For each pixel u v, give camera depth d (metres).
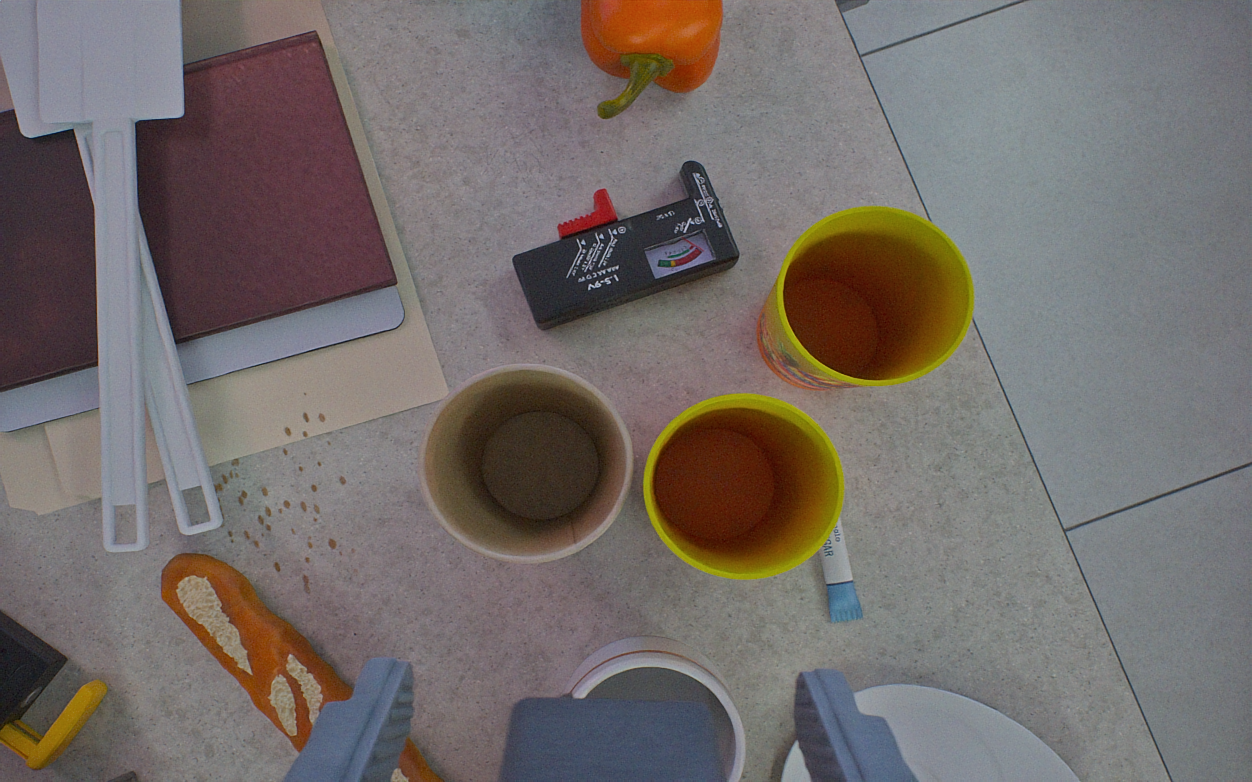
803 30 0.596
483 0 0.597
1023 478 0.573
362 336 0.577
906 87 1.355
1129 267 1.334
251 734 0.561
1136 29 1.362
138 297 0.548
